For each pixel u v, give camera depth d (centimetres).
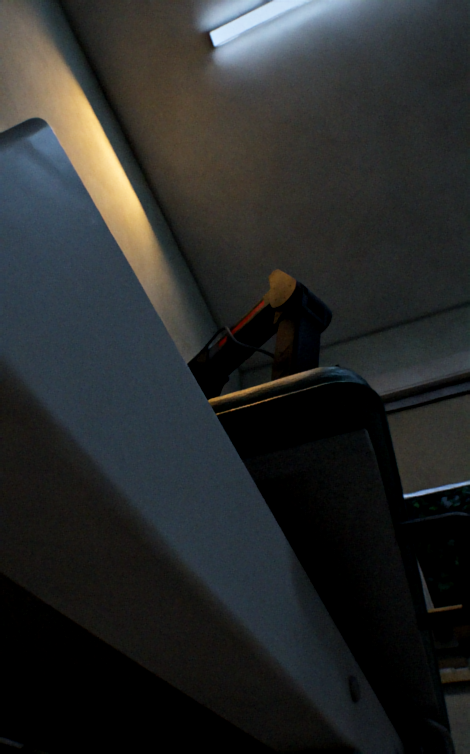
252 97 229.8
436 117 232.9
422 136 239.2
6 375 5.7
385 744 30.9
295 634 15.5
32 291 6.6
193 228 276.9
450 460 230.9
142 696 48.4
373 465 21.3
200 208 268.6
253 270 294.4
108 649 38.8
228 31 206.8
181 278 267.9
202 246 284.4
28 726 54.4
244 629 11.0
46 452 6.4
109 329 8.7
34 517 7.6
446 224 270.5
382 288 300.4
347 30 209.9
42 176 7.9
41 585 9.3
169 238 268.6
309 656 16.6
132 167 238.9
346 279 296.9
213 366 79.9
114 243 10.2
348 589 30.0
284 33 211.6
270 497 23.2
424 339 297.7
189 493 10.1
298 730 17.5
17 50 150.5
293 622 15.7
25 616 34.5
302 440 23.5
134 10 207.2
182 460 10.3
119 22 210.3
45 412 6.1
